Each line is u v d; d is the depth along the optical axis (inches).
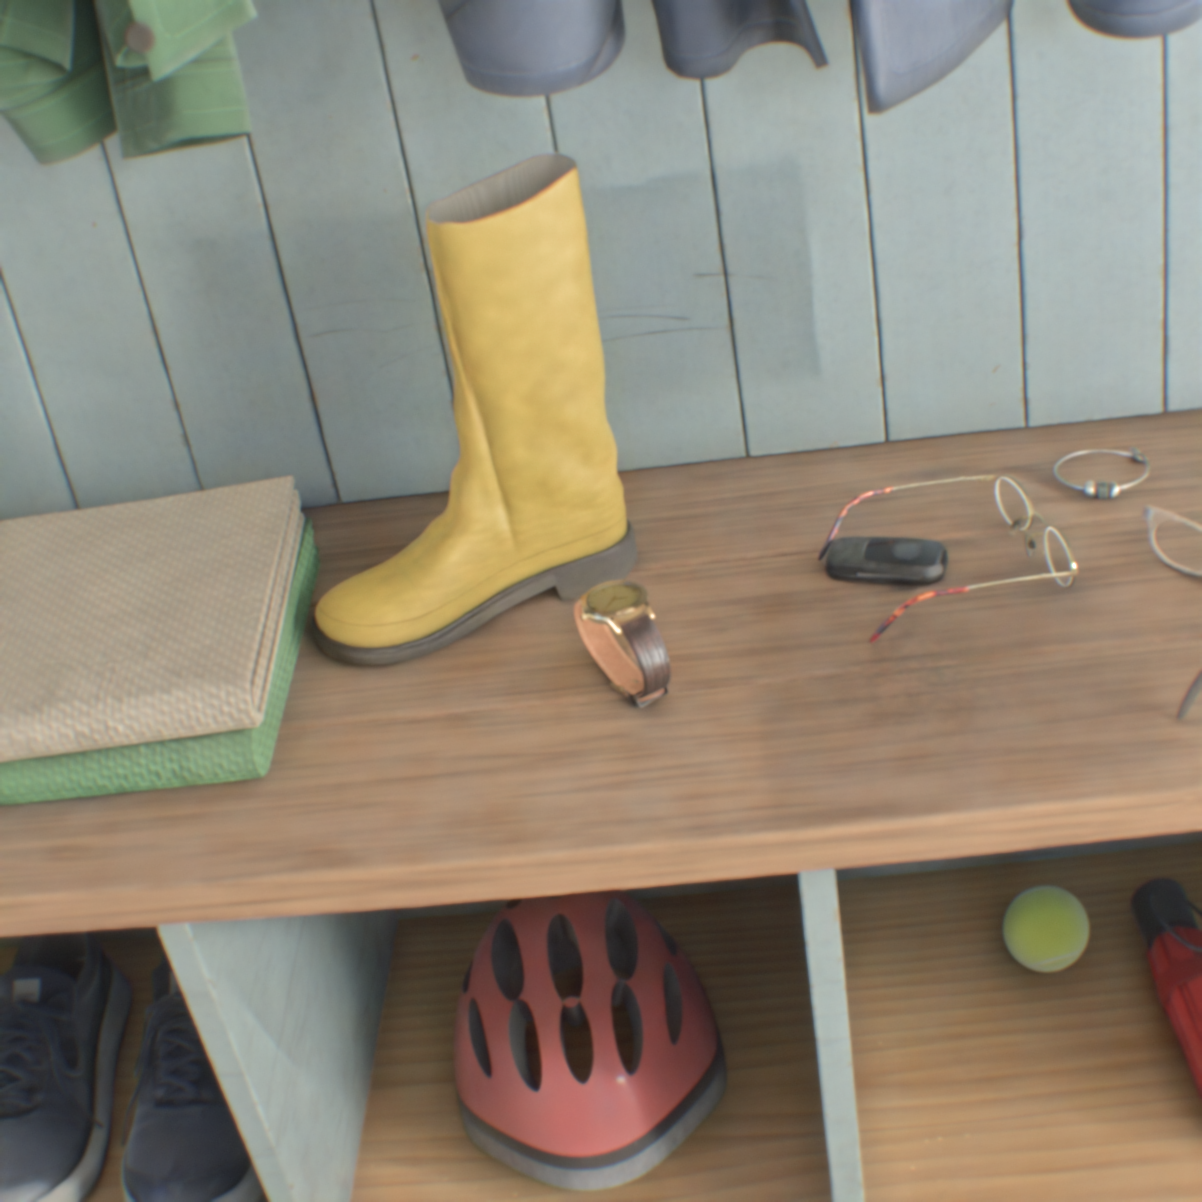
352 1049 52.21
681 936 57.17
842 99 44.58
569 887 37.93
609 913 52.10
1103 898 55.68
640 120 45.07
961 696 39.94
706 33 39.12
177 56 38.21
